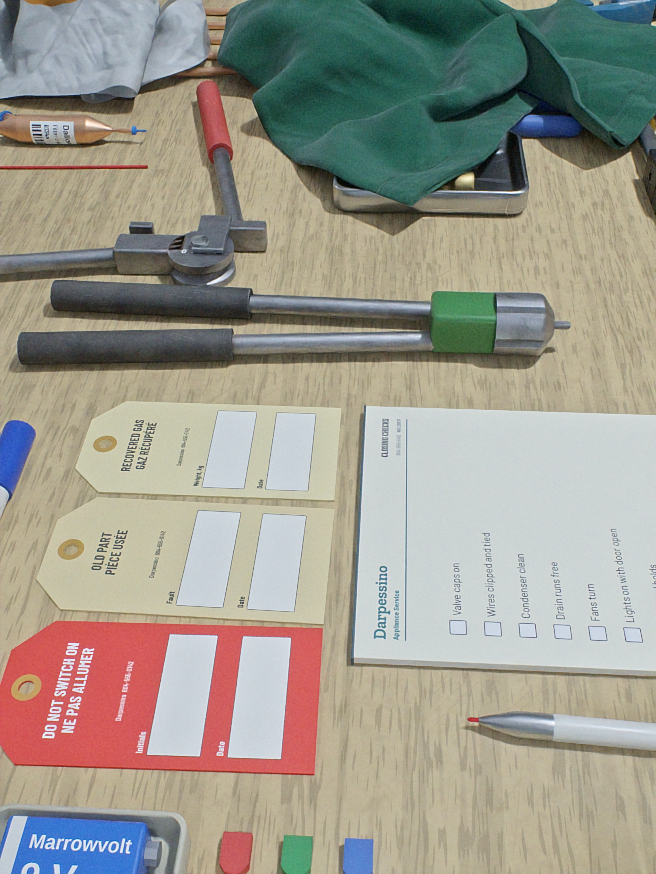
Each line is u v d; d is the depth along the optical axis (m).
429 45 0.681
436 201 0.578
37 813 0.310
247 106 0.695
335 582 0.390
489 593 0.380
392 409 0.456
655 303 0.522
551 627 0.368
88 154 0.647
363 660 0.361
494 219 0.584
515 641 0.364
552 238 0.568
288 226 0.581
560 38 0.713
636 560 0.391
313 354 0.494
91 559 0.399
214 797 0.327
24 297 0.532
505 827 0.318
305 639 0.370
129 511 0.417
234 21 0.705
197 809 0.324
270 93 0.645
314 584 0.388
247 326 0.511
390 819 0.320
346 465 0.437
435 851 0.313
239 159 0.640
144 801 0.326
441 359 0.490
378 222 0.583
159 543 0.404
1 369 0.488
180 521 0.413
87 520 0.414
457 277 0.541
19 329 0.512
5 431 0.436
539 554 0.393
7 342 0.504
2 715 0.348
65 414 0.464
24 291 0.536
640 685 0.355
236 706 0.350
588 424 0.448
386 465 0.430
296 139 0.649
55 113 0.691
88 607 0.382
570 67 0.672
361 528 0.404
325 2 0.664
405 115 0.604
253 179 0.621
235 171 0.629
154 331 0.483
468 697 0.353
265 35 0.675
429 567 0.389
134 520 0.414
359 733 0.343
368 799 0.325
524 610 0.374
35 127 0.645
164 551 0.401
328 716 0.348
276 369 0.486
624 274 0.541
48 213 0.594
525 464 0.430
